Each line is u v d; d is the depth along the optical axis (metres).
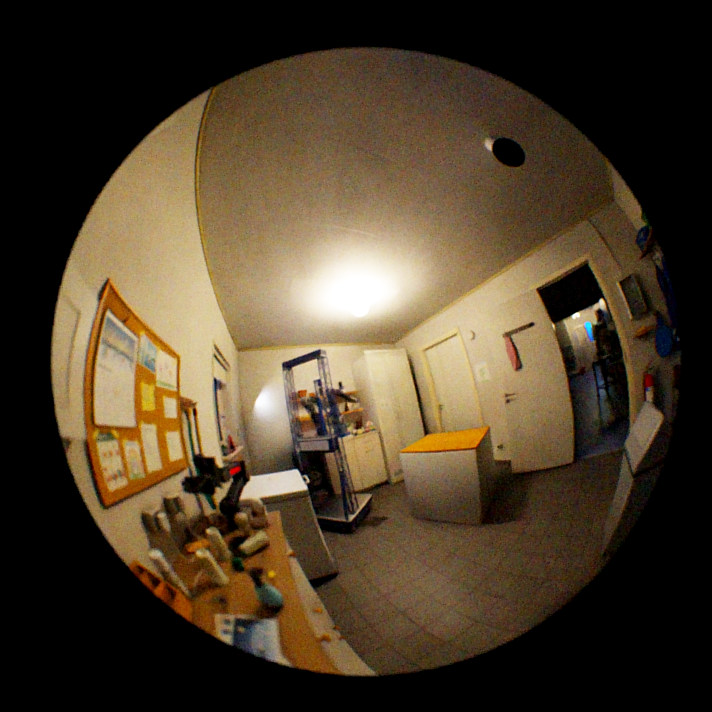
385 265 1.657
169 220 0.347
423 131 0.455
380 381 2.956
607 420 1.131
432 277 1.960
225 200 0.632
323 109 0.296
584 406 2.100
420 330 3.350
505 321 1.810
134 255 0.214
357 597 0.566
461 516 1.204
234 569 0.223
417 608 0.399
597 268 0.756
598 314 3.068
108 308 0.145
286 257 1.286
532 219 0.998
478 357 2.376
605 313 2.046
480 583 0.441
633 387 0.488
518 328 1.695
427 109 0.301
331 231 1.155
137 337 0.309
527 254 1.503
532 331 1.572
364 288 1.976
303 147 0.502
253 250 1.102
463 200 0.950
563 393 1.285
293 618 0.104
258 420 2.516
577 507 0.513
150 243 0.282
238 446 1.769
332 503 1.879
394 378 3.089
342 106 0.295
